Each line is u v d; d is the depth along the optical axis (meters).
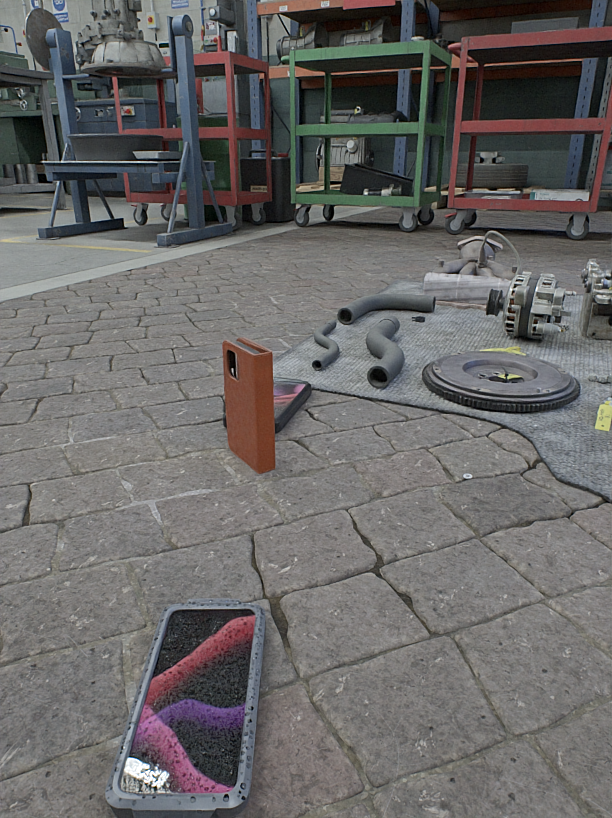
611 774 0.379
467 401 0.916
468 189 3.299
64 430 0.858
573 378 0.978
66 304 1.590
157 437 0.840
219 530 0.628
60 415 0.908
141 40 2.498
